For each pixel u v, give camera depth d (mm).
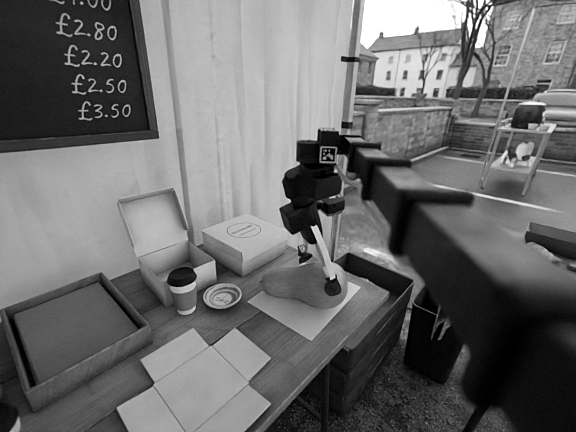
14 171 680
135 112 777
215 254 904
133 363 567
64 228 788
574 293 101
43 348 554
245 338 619
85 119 700
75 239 815
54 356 538
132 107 768
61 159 742
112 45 698
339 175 490
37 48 606
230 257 852
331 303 675
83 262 848
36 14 592
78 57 658
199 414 479
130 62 736
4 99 592
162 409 484
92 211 829
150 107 795
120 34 704
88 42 664
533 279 123
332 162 525
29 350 549
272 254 922
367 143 433
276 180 1358
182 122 937
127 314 670
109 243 889
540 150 3708
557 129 5986
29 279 755
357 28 1408
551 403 90
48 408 485
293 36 1185
